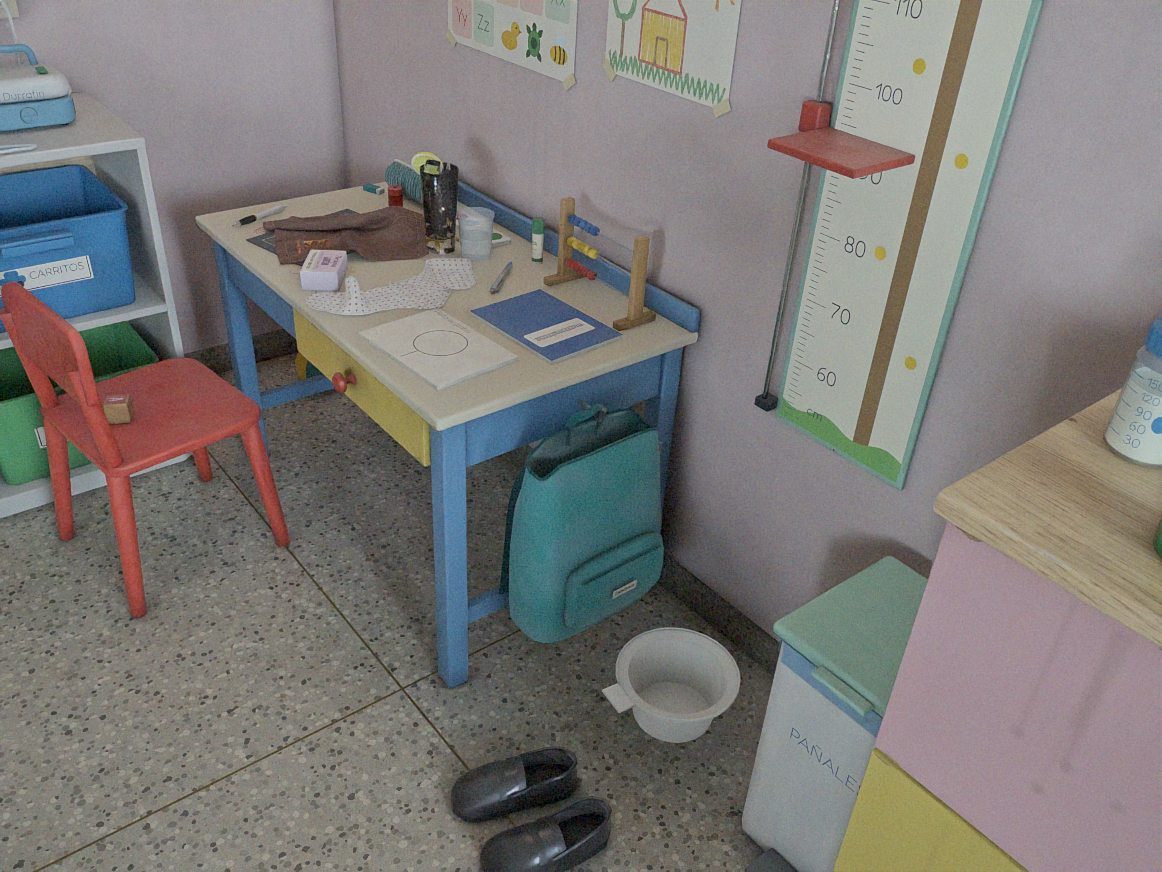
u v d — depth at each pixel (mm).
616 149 1665
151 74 2112
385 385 1463
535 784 1482
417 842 1446
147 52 2088
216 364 2517
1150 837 681
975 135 1151
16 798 1470
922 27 1162
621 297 1726
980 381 1255
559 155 1792
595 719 1655
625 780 1556
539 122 1809
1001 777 768
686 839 1474
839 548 1540
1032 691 721
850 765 1239
